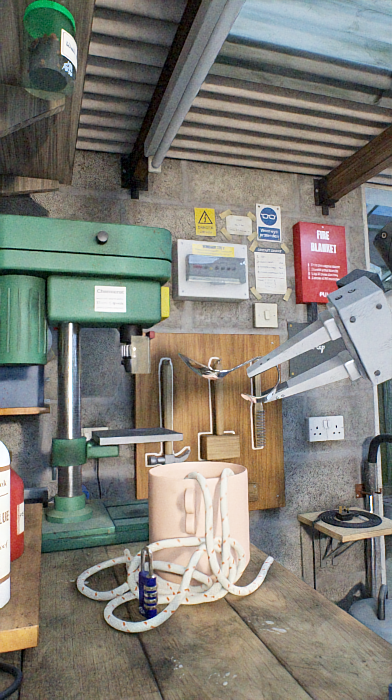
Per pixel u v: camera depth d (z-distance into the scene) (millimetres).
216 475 746
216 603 574
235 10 707
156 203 1541
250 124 1386
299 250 1654
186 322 1536
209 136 1430
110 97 1233
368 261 1801
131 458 1438
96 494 1394
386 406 4179
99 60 1086
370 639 479
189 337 1502
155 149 1202
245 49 1061
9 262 811
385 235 464
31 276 850
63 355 880
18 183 1054
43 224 834
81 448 870
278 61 1097
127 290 898
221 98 1266
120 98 1240
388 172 1741
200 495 609
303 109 1342
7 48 655
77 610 562
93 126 1364
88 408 1409
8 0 571
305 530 1609
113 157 1508
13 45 649
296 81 1186
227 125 1373
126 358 925
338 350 1711
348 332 447
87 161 1479
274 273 1658
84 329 1427
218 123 1361
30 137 895
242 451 1525
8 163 995
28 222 826
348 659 445
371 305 433
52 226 839
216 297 1501
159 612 553
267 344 1591
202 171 1608
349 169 1576
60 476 863
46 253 833
